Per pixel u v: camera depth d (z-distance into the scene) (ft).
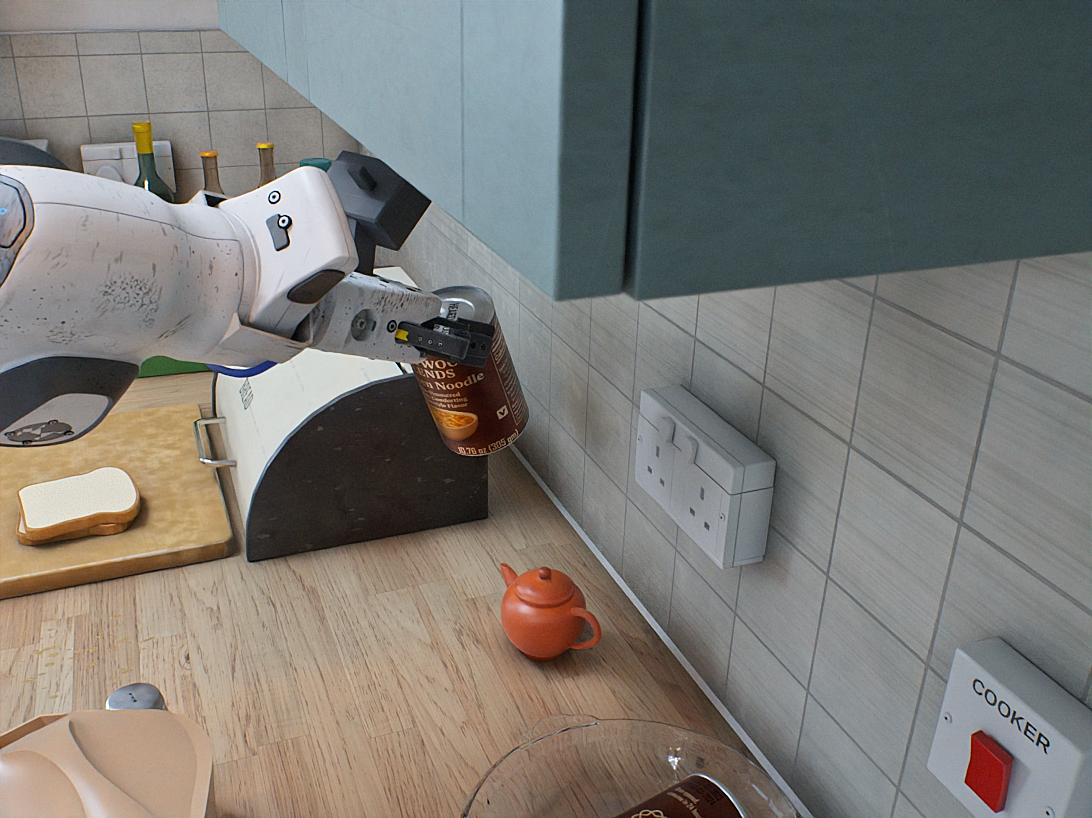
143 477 3.764
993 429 1.735
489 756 2.621
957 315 1.778
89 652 2.951
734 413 2.532
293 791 2.493
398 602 3.220
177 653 2.960
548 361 3.700
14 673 2.856
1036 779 1.615
